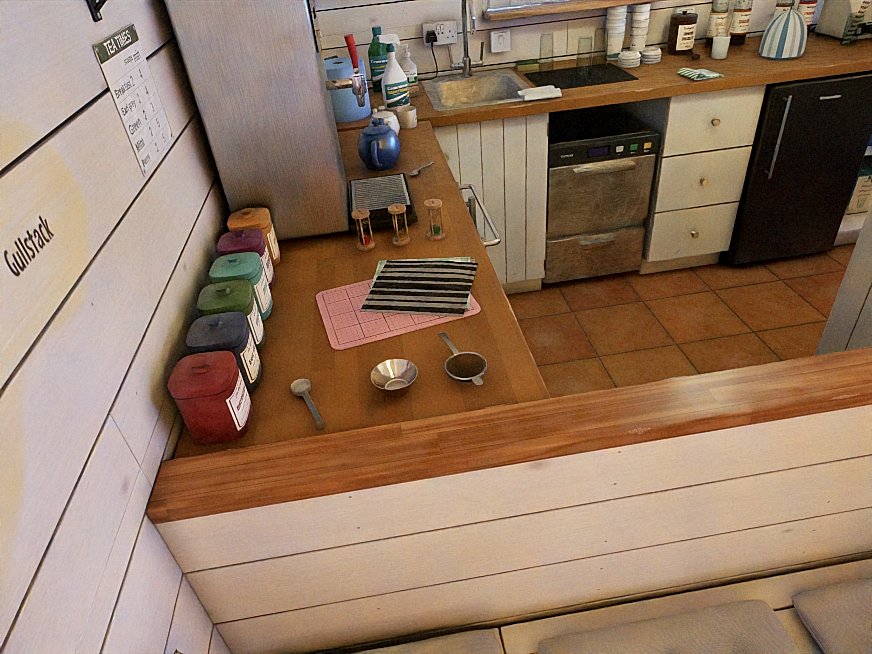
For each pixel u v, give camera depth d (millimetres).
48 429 623
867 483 1013
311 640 1058
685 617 1027
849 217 2918
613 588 1098
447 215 1523
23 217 635
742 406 868
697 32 2787
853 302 1624
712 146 2476
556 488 904
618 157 2472
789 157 2511
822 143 2494
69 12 809
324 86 1319
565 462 871
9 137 630
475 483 871
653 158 2501
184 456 911
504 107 2243
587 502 935
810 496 1012
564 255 2724
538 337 2547
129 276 870
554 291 2826
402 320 1152
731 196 2627
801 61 2404
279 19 1179
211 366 894
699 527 1020
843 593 1033
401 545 933
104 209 823
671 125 2398
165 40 1197
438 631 1101
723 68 2419
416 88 2462
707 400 884
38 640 559
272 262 1367
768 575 1150
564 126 2616
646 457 890
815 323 2461
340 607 1010
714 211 2660
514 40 2697
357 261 1366
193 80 1221
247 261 1159
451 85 2633
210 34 1178
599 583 1081
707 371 2282
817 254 2890
